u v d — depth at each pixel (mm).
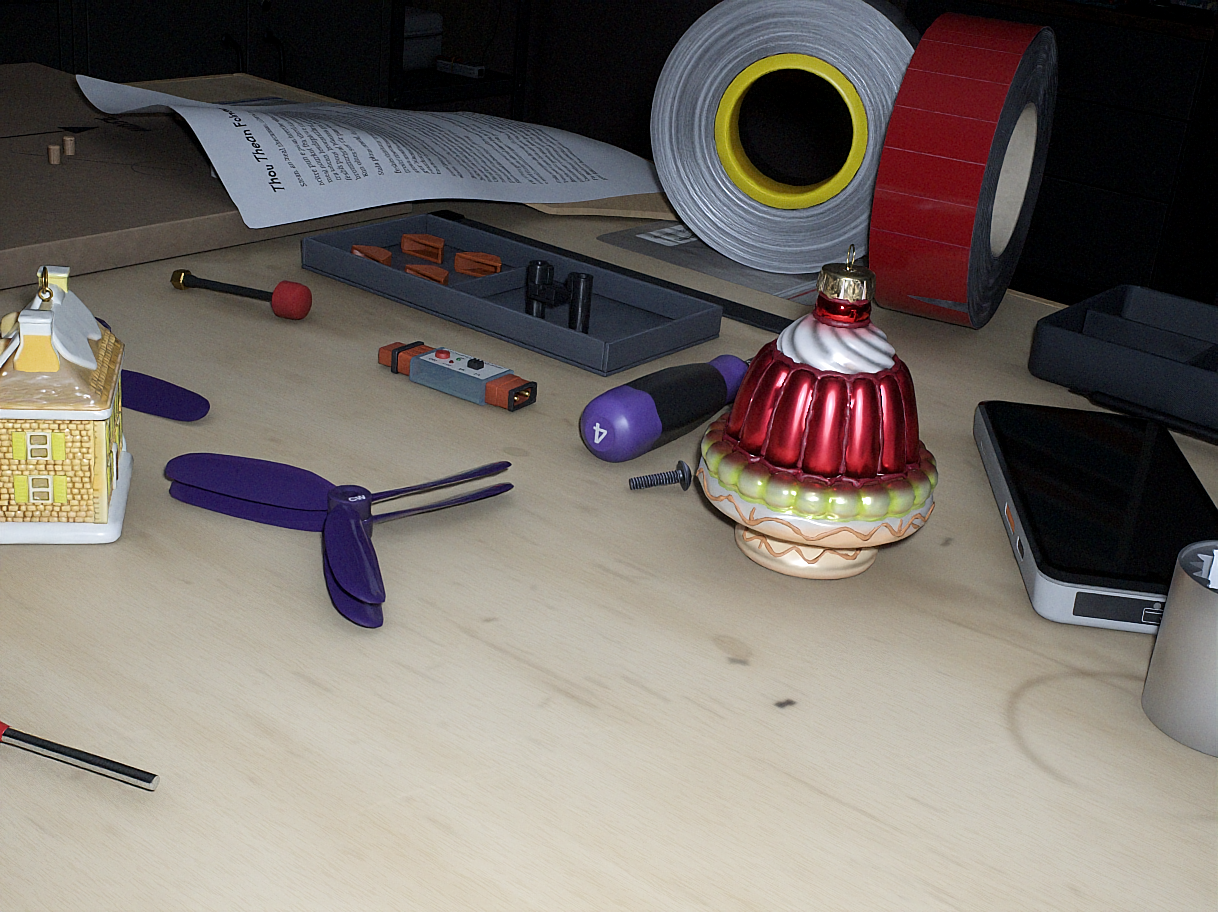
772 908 365
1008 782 421
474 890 360
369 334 693
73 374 475
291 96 1135
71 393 474
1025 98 740
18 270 702
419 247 804
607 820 389
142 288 720
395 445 586
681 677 454
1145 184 2918
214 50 2816
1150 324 785
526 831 382
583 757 413
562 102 4245
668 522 547
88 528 492
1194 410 679
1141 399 692
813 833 392
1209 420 676
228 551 498
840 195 816
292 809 381
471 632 466
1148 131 2891
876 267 745
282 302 692
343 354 667
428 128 926
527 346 694
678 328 704
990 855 391
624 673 453
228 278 745
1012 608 513
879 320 782
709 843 385
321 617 466
